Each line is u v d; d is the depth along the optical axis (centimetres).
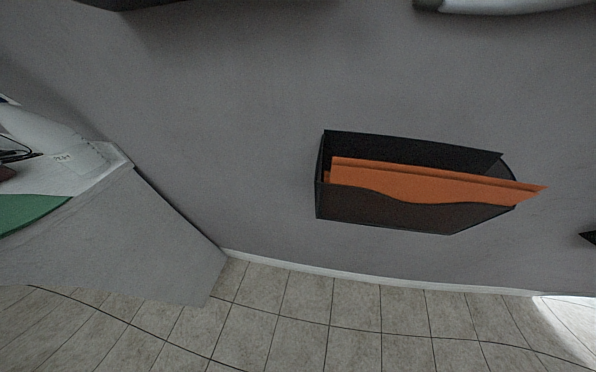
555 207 29.5
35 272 29.6
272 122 28.9
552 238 37.9
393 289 96.3
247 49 20.5
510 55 14.9
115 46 21.5
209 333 79.8
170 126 33.4
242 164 38.9
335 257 76.7
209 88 25.6
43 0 19.0
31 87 30.7
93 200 37.8
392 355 72.3
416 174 20.3
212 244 94.3
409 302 90.3
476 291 87.4
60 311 81.8
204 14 17.6
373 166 20.5
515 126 20.2
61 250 32.4
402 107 22.8
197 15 17.7
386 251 62.0
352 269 87.4
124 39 20.6
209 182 47.5
